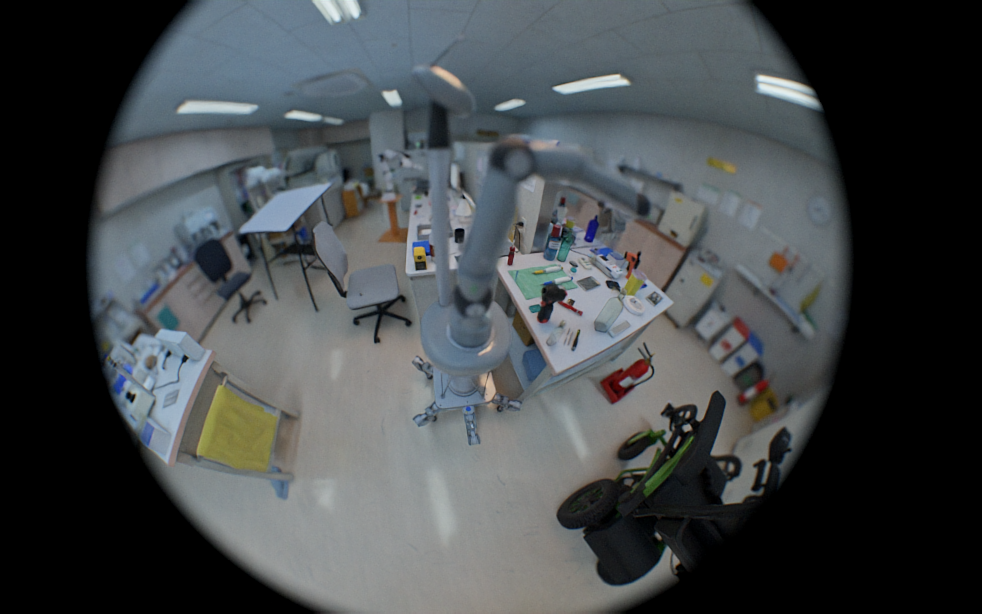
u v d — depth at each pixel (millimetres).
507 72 1734
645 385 1008
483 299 505
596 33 600
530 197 1145
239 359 896
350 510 375
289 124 2585
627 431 753
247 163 1793
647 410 831
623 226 497
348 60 1068
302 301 1681
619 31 480
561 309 823
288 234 2118
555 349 649
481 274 448
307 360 1148
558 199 3511
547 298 692
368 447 741
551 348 654
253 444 291
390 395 1073
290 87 1131
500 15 656
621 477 465
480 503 528
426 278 1229
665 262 1645
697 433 222
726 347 828
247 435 290
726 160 807
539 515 434
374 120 3938
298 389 923
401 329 1571
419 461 727
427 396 1104
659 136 1606
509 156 303
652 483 210
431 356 581
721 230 1073
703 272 1109
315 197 1398
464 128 5100
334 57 927
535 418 972
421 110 4428
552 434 863
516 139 303
